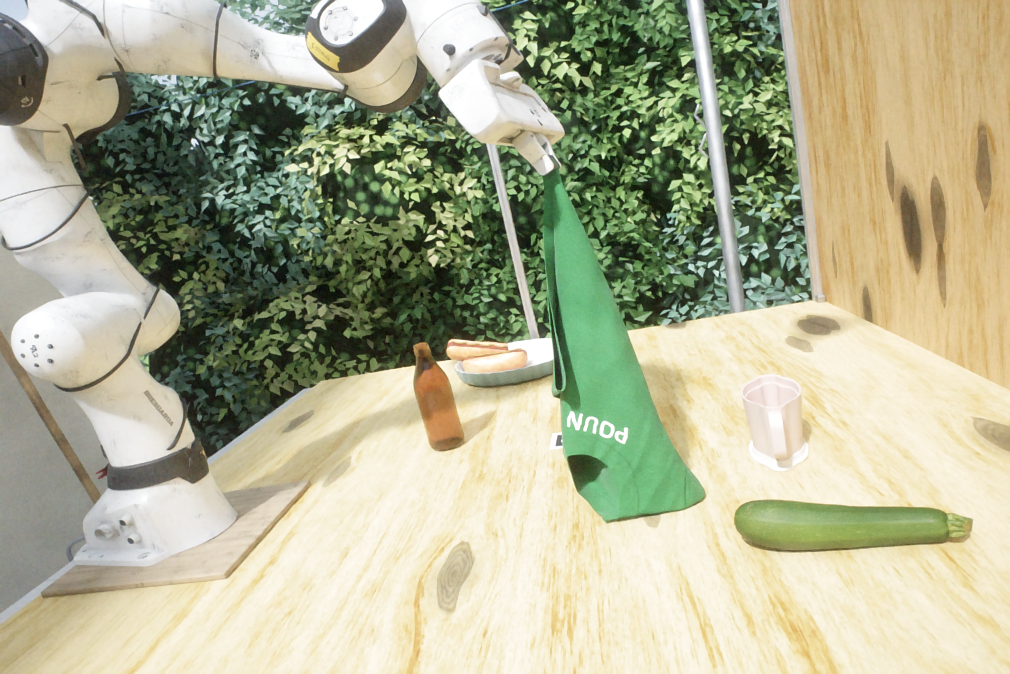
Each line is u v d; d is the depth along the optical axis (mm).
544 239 722
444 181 3213
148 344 892
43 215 785
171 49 712
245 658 640
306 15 3107
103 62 736
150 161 3366
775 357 1239
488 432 1136
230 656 648
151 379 860
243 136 3155
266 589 764
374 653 611
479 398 1349
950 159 928
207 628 705
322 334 3324
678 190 3050
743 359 1264
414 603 678
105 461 1814
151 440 866
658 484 746
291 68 797
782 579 602
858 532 607
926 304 1088
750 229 3002
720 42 2887
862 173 1235
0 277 1589
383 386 1613
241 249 3394
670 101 2772
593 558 694
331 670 598
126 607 782
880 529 604
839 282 1469
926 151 988
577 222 715
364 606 690
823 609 552
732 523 709
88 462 1753
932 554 591
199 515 904
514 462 984
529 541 752
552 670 544
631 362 736
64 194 801
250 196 3278
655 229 3067
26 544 1516
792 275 2988
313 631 664
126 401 839
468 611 646
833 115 1314
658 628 570
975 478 699
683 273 3166
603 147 2959
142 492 871
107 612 778
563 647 569
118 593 821
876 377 1041
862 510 617
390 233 3115
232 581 798
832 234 1454
